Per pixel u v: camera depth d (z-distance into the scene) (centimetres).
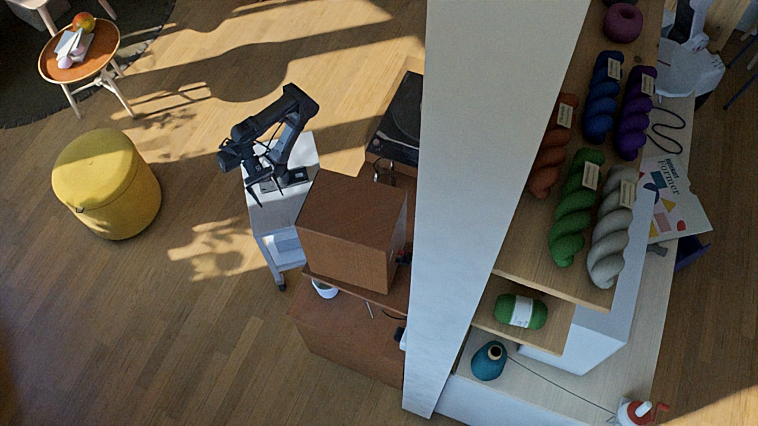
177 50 319.7
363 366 194.5
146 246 254.9
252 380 222.4
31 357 228.2
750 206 253.7
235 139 170.4
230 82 304.5
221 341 231.1
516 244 90.0
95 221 236.1
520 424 172.8
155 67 313.6
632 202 86.3
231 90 301.4
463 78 47.3
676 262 220.6
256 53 315.0
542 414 150.2
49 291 244.3
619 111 103.2
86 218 234.6
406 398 191.5
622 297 122.5
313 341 193.3
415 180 195.3
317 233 104.4
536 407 145.9
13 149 288.3
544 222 91.8
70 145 238.1
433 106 52.3
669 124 189.6
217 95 300.0
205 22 331.0
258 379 222.6
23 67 320.8
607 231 85.2
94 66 256.7
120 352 229.2
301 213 106.3
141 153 282.4
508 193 59.1
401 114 197.4
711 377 213.6
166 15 336.1
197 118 292.5
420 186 65.6
